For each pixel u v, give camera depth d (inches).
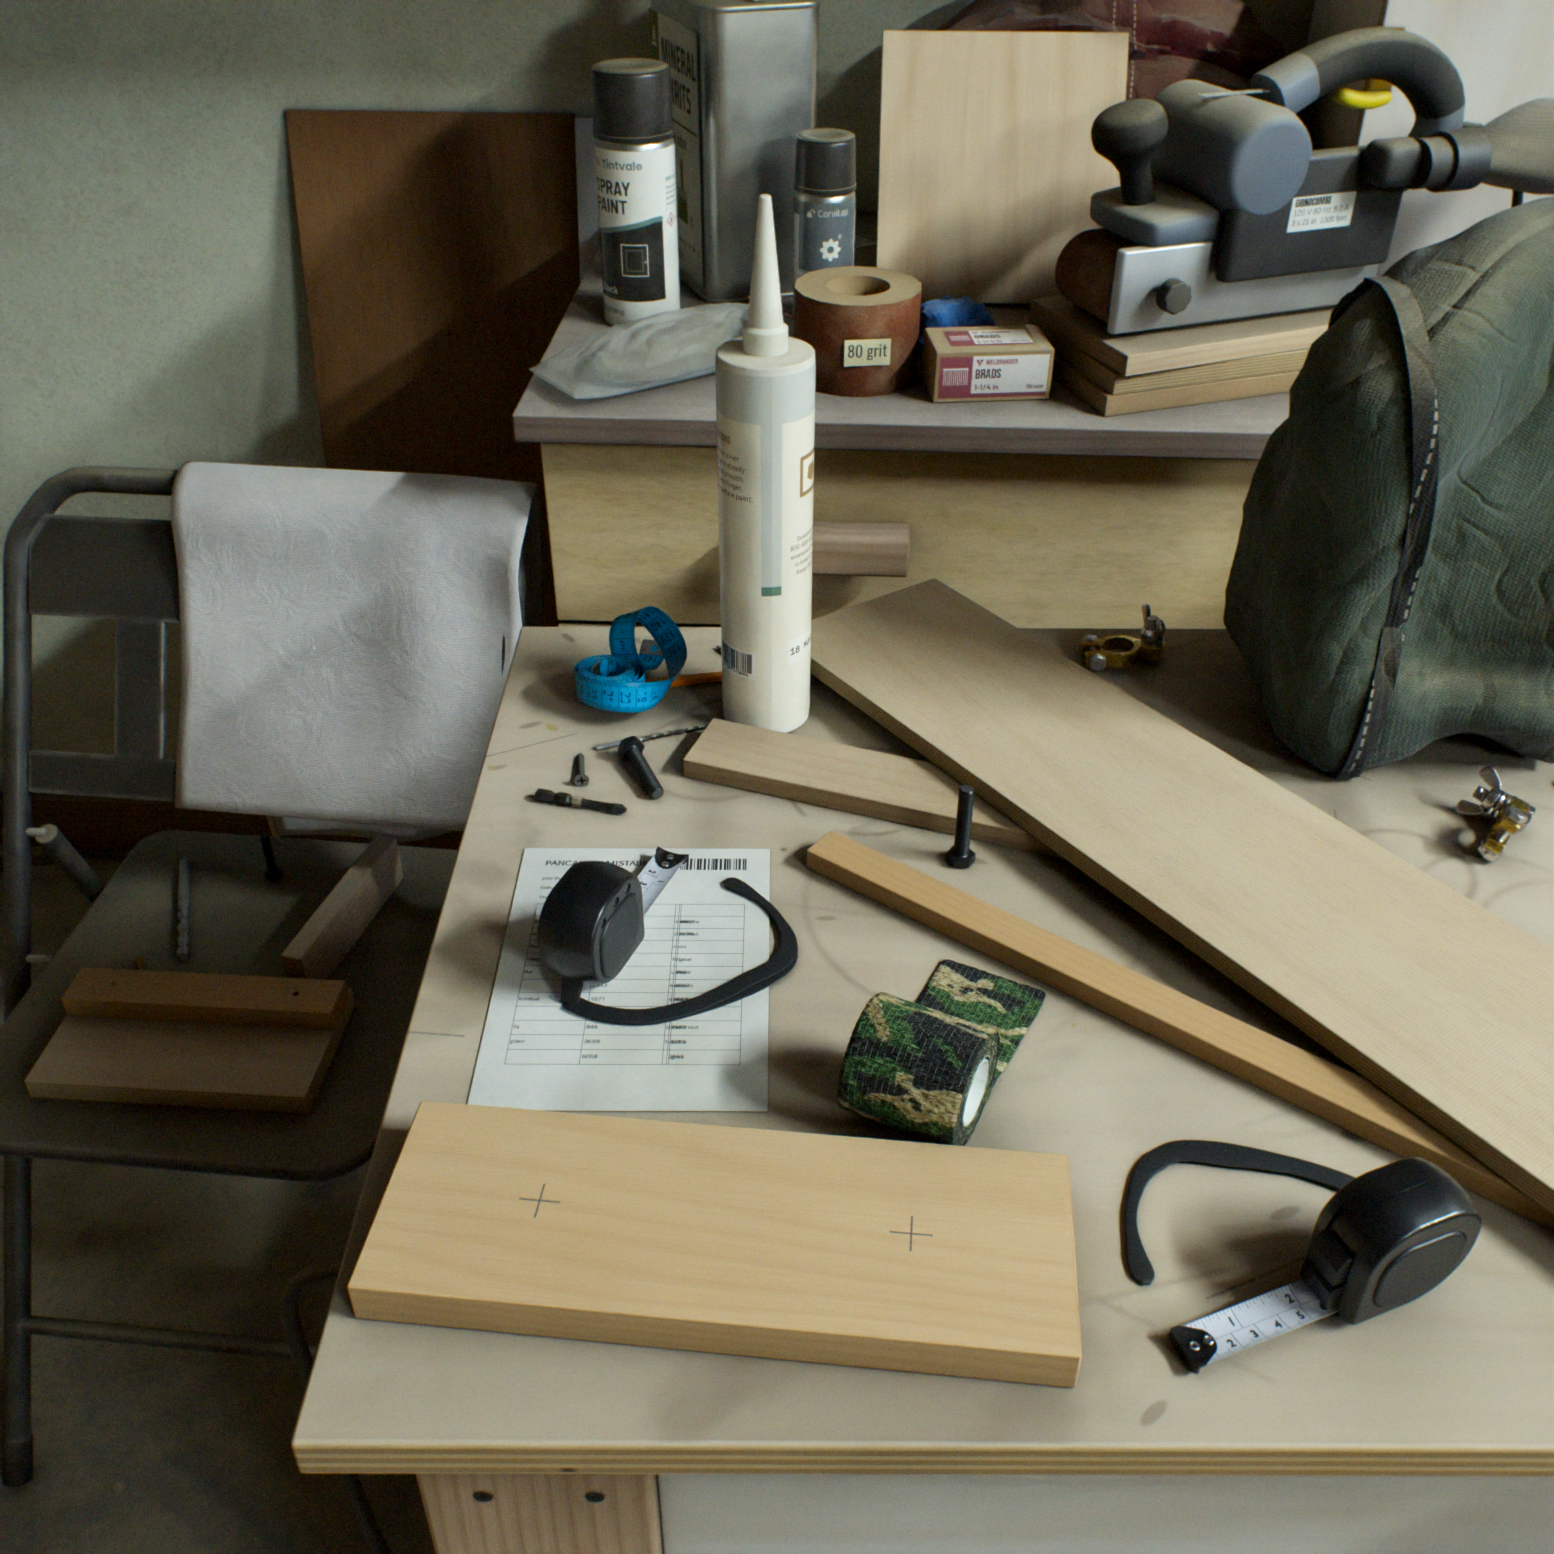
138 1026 47.13
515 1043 25.99
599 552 47.86
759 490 30.39
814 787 31.47
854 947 28.07
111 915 52.62
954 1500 22.81
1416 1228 20.47
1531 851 30.49
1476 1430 20.20
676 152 52.06
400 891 53.72
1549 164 42.06
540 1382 20.75
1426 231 50.67
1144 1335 21.37
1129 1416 20.36
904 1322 20.68
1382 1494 22.68
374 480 48.35
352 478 48.45
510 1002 26.81
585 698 33.94
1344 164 42.27
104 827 82.88
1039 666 34.53
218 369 67.73
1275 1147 24.18
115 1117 45.06
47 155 62.70
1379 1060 24.45
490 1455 20.14
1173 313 42.99
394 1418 20.31
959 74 50.89
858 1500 22.82
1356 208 43.23
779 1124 24.55
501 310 63.74
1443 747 33.55
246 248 64.50
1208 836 29.32
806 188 47.84
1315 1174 23.61
